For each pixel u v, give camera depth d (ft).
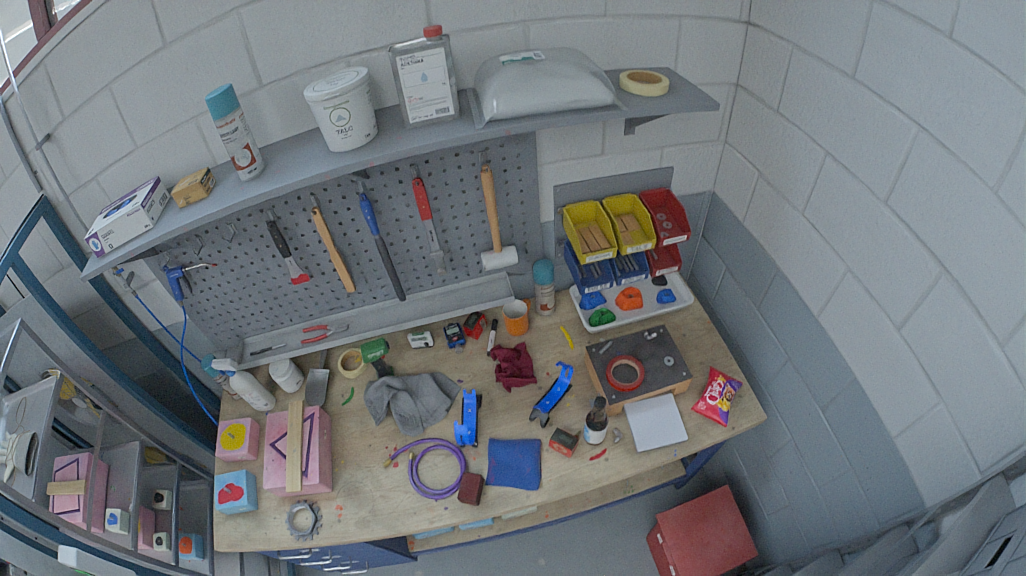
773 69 2.886
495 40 2.674
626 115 2.588
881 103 1.978
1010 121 1.048
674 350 3.974
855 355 2.830
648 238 3.996
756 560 4.801
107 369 2.551
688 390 3.993
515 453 3.603
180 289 3.026
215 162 2.579
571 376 4.012
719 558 4.138
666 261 4.387
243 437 3.518
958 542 1.155
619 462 3.575
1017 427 1.261
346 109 2.183
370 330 4.064
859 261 2.620
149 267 2.848
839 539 3.095
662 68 3.115
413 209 3.509
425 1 2.311
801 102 2.730
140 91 1.838
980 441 1.572
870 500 2.690
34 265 2.073
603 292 4.822
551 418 3.886
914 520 2.075
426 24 2.437
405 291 4.200
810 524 3.589
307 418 3.605
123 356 3.492
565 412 3.919
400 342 4.496
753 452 4.684
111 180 2.157
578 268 4.353
